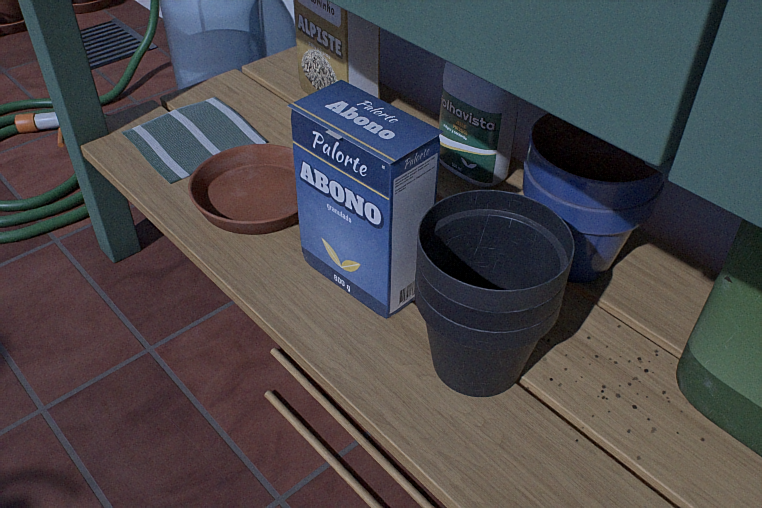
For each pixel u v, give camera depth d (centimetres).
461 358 59.4
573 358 67.2
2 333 95.0
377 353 67.4
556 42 29.4
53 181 119.2
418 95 109.5
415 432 61.1
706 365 59.6
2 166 122.1
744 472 58.7
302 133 64.7
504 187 86.4
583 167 74.9
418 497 77.6
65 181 116.7
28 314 97.5
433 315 57.1
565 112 30.7
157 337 94.8
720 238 81.3
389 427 61.4
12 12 155.8
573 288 75.2
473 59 33.3
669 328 70.1
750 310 53.9
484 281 65.5
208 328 96.1
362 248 66.8
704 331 58.9
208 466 81.0
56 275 103.1
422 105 109.8
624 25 26.8
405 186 61.1
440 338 59.3
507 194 60.8
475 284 65.7
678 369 63.6
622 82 28.0
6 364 91.2
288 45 130.3
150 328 95.9
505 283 64.8
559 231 58.8
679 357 68.6
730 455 59.9
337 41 89.5
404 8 35.3
